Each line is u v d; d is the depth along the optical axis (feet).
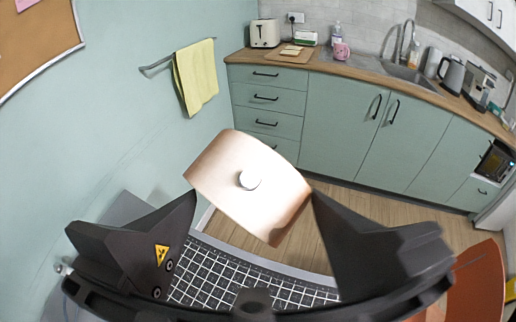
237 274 1.125
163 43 1.828
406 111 2.315
